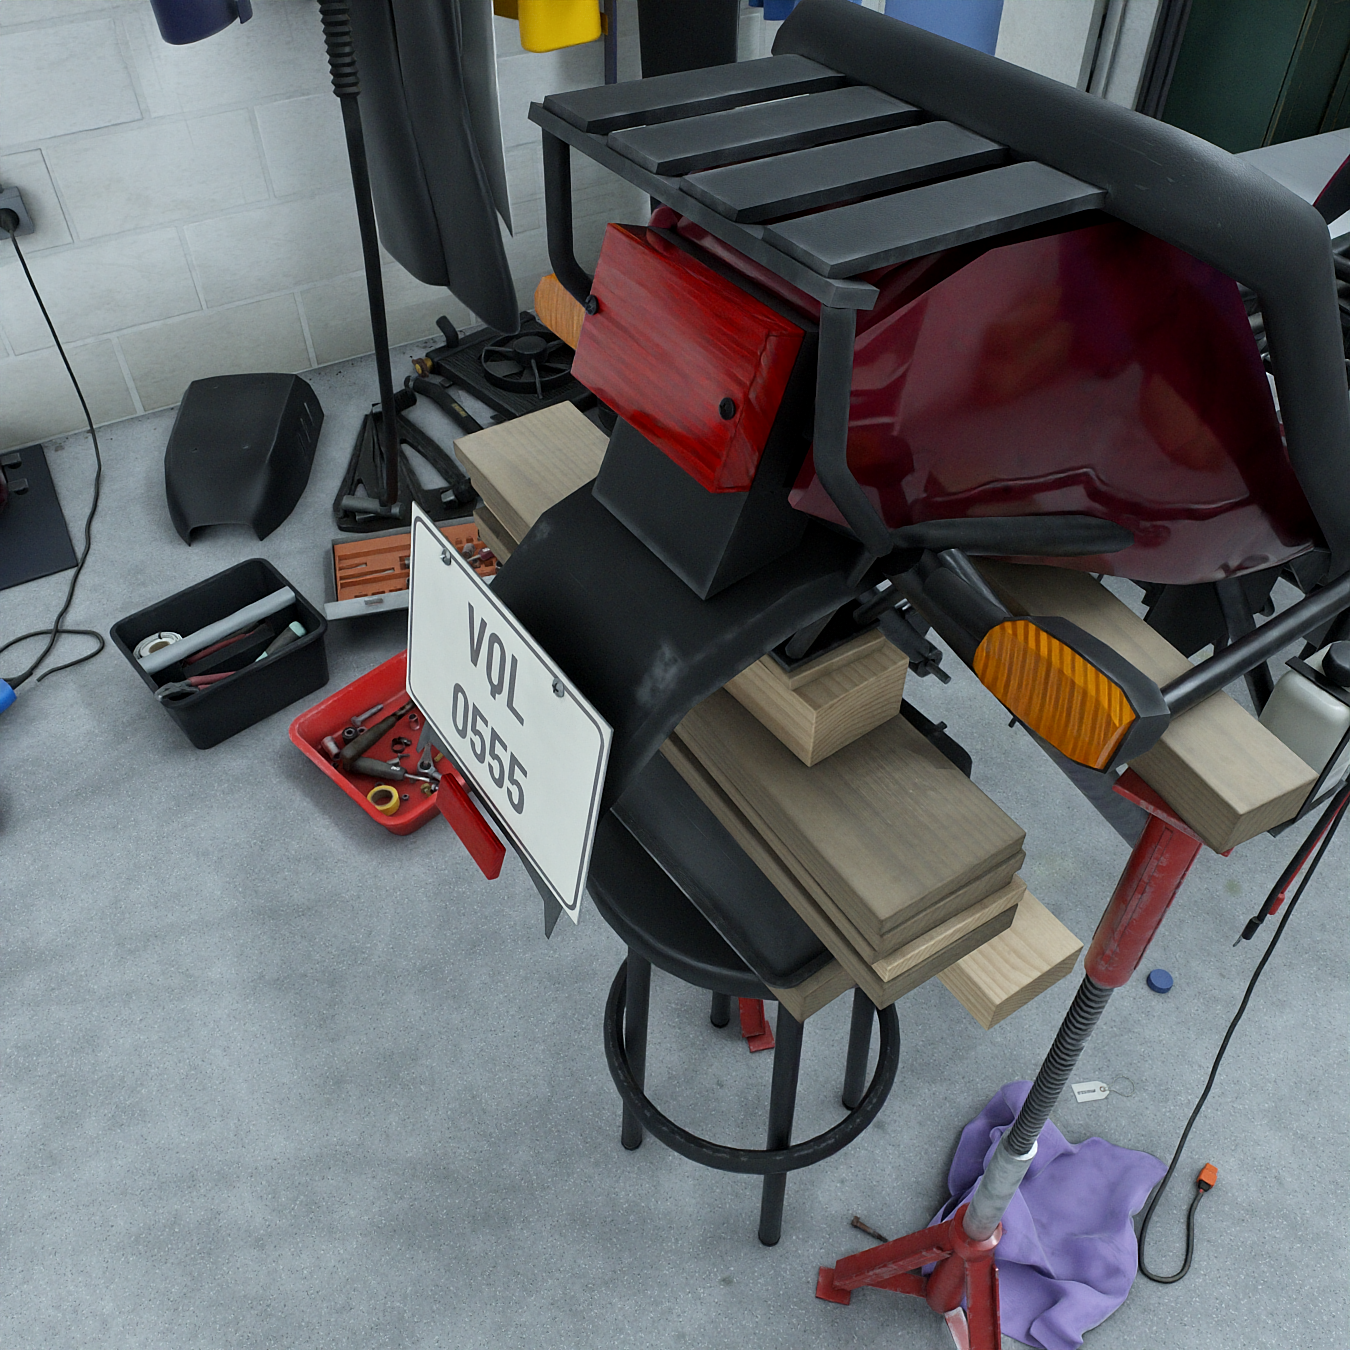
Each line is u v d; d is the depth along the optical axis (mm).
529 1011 1598
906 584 607
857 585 623
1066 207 495
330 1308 1337
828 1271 1355
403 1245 1385
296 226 2532
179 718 1863
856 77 602
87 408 2566
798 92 596
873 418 532
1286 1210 1400
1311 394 576
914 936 677
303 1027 1584
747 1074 1531
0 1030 1583
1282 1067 1527
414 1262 1372
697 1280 1355
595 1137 1475
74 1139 1477
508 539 970
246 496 2285
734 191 485
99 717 1987
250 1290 1351
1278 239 500
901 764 709
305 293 2636
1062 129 522
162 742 1946
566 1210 1412
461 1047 1562
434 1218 1407
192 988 1626
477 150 2055
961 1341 1269
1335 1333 1305
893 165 513
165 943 1677
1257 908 1698
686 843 887
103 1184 1437
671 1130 1210
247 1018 1594
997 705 1984
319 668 1993
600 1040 1567
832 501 557
